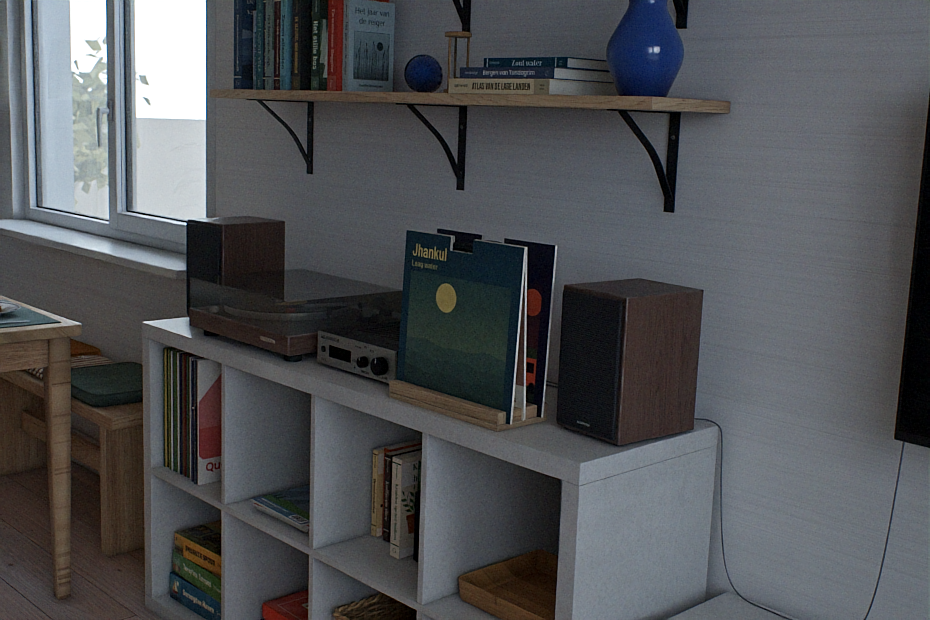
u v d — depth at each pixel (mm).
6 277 4542
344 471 2443
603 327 1918
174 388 2860
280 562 2806
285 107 3039
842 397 1927
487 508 2250
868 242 1869
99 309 3959
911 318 1739
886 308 1856
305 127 2981
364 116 2798
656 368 1953
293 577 2841
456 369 2096
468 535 2224
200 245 2861
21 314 3010
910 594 1869
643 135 2052
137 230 3754
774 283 2003
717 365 2106
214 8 3293
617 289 1964
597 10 2238
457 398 2084
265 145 3124
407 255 2185
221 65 3250
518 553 2336
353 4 2540
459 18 2524
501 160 2467
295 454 2789
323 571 2444
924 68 1776
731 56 2026
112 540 3328
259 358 2511
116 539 3337
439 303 2124
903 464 1858
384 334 2444
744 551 2098
